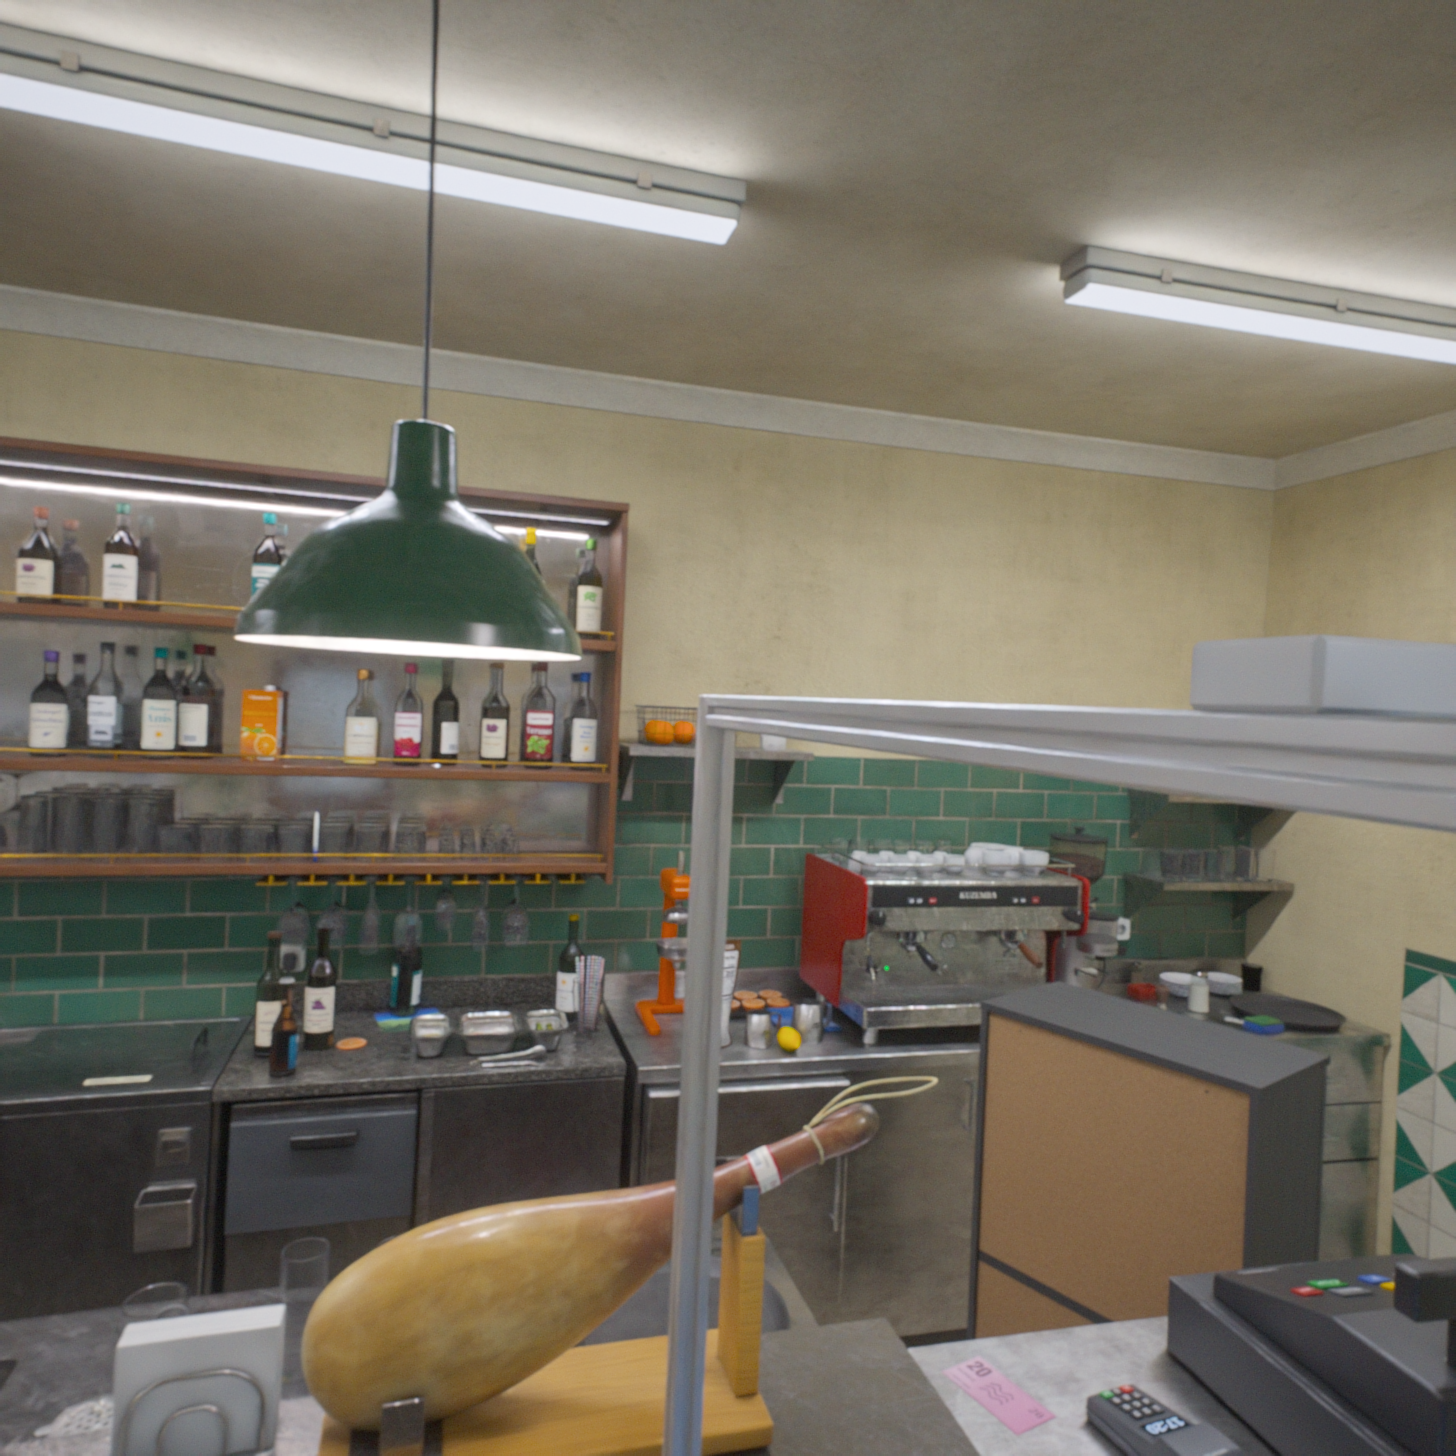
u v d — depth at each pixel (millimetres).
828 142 1761
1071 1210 2145
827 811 3383
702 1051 646
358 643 1052
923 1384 1232
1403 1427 1176
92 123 1690
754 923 3328
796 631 3331
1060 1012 2255
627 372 3040
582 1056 2684
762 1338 1301
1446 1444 1136
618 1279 1107
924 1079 1254
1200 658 237
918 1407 1192
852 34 1483
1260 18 1425
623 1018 3012
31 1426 1325
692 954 642
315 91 1697
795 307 2484
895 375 2952
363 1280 1066
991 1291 2289
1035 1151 2210
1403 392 2940
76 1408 1329
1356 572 3463
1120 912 3705
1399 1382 1181
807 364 2891
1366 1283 1395
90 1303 2344
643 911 3226
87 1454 1078
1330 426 3290
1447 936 3117
